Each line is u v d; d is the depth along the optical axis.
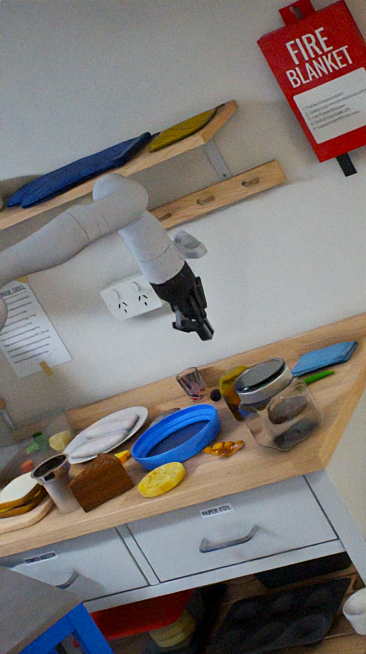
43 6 2.785
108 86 2.814
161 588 2.774
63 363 3.158
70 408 3.208
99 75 2.810
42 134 2.915
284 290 2.885
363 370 2.721
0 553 2.845
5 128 2.938
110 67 2.794
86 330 3.097
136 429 2.974
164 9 2.701
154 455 2.836
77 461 2.977
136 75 2.783
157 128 2.819
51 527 2.779
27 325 3.142
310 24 2.580
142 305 2.976
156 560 2.743
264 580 3.033
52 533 2.774
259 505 2.600
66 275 3.050
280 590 3.029
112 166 2.696
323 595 2.886
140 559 2.759
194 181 2.843
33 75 2.861
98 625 3.093
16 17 2.815
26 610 2.567
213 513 2.644
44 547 2.828
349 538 2.562
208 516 2.651
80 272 3.034
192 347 3.022
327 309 2.870
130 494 2.731
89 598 2.848
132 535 2.742
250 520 2.622
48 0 2.775
